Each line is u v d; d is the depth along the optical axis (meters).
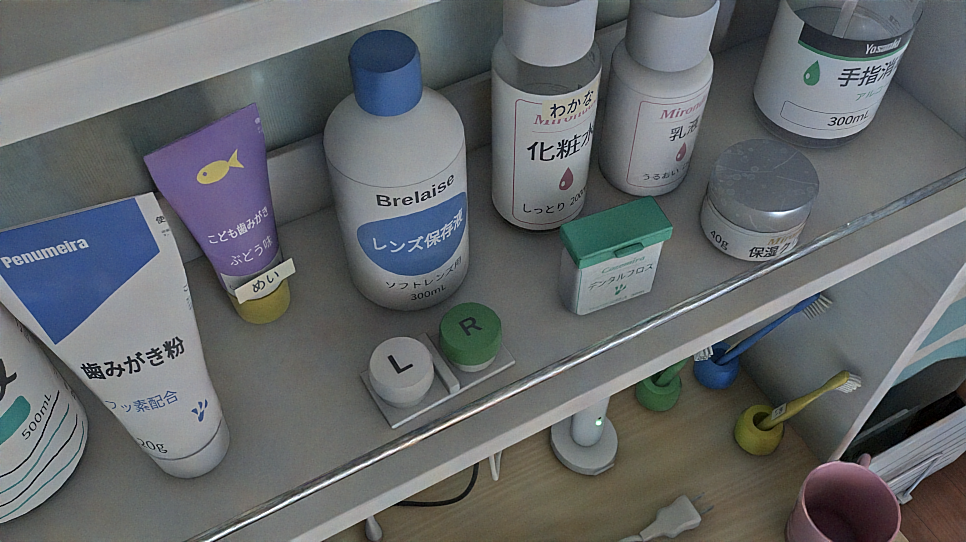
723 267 0.505
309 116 0.487
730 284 0.466
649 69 0.470
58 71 0.193
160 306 0.352
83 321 0.344
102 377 0.365
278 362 0.472
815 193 0.479
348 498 0.427
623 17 0.551
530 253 0.512
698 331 0.480
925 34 0.558
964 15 0.529
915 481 1.732
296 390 0.462
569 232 0.447
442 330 0.453
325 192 0.523
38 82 0.193
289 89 0.467
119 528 0.420
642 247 0.445
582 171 0.488
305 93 0.474
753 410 0.853
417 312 0.489
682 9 0.441
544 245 0.516
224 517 0.423
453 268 0.474
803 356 0.811
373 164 0.403
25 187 0.434
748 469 0.852
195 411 0.396
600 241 0.443
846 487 0.790
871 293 0.696
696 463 0.856
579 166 0.482
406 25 0.474
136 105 0.431
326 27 0.218
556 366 0.438
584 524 0.822
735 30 0.601
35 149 0.422
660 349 0.474
